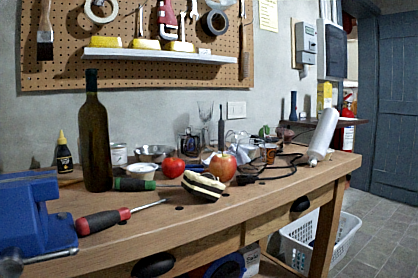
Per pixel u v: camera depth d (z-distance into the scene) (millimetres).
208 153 953
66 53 726
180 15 928
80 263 331
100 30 778
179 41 955
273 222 676
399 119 2161
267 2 1228
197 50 957
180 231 430
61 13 694
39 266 295
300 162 802
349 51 2858
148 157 772
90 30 759
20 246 237
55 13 683
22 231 240
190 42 983
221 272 852
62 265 315
